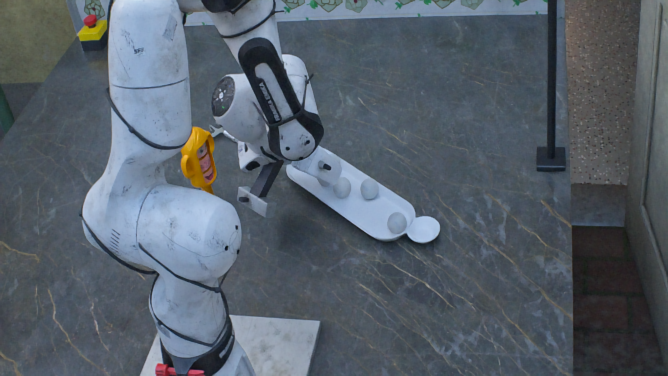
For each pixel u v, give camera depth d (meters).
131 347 1.483
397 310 1.450
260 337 1.435
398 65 2.011
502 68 1.935
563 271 1.452
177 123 1.078
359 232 1.609
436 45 2.051
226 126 1.456
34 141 2.034
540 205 1.582
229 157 1.850
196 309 1.184
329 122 1.886
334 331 1.438
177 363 1.237
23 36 2.634
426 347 1.381
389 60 2.034
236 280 1.566
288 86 1.321
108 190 1.111
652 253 2.185
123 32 1.028
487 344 1.364
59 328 1.545
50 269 1.672
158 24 1.030
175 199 1.106
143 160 1.079
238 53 1.272
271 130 1.377
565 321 1.371
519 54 1.967
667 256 2.045
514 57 1.961
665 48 1.910
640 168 2.253
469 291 1.455
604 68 3.156
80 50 2.343
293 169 1.772
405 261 1.533
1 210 1.848
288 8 2.235
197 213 1.087
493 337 1.373
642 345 2.200
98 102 2.116
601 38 3.310
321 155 1.550
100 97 2.132
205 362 1.239
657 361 2.153
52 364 1.480
